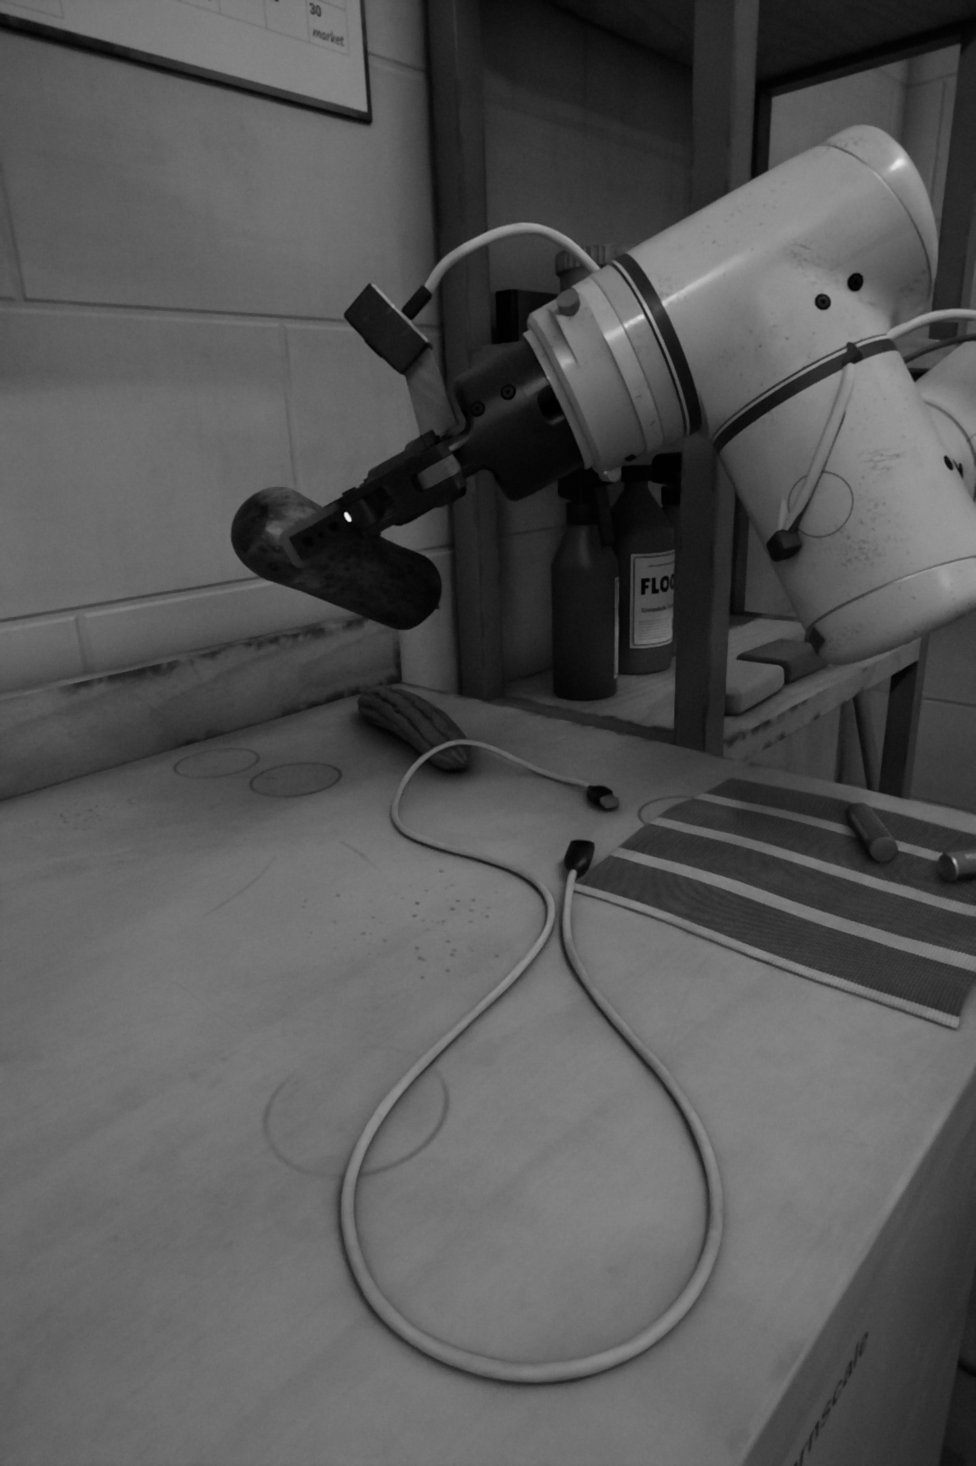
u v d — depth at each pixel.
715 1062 0.340
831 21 0.923
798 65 1.036
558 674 0.930
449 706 0.788
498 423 0.469
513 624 1.008
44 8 0.561
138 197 0.627
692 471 0.704
